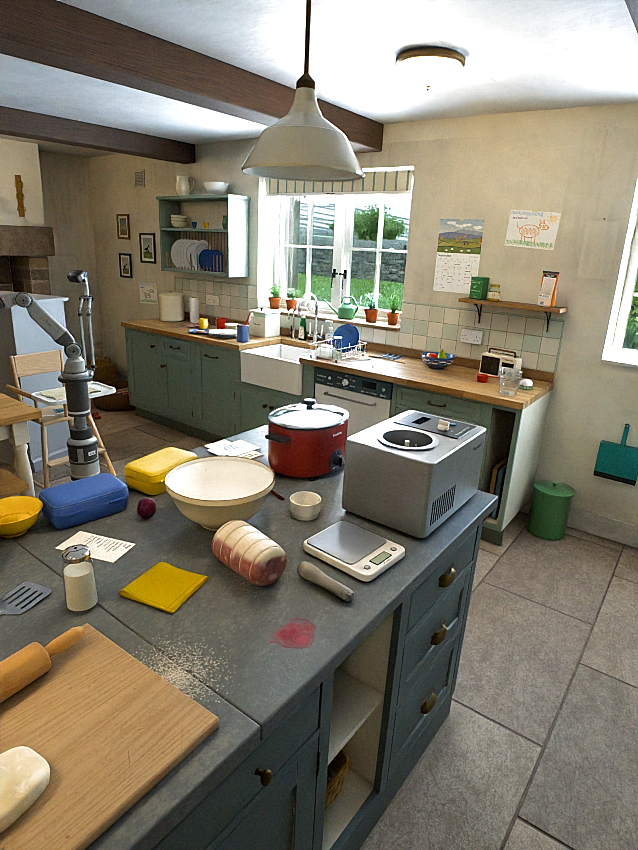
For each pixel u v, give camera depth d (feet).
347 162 4.092
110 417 16.585
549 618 8.297
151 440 14.869
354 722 4.367
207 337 13.824
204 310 16.416
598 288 9.829
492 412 9.644
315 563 4.200
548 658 7.456
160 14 6.262
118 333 19.552
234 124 12.276
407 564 4.241
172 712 2.719
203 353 13.966
